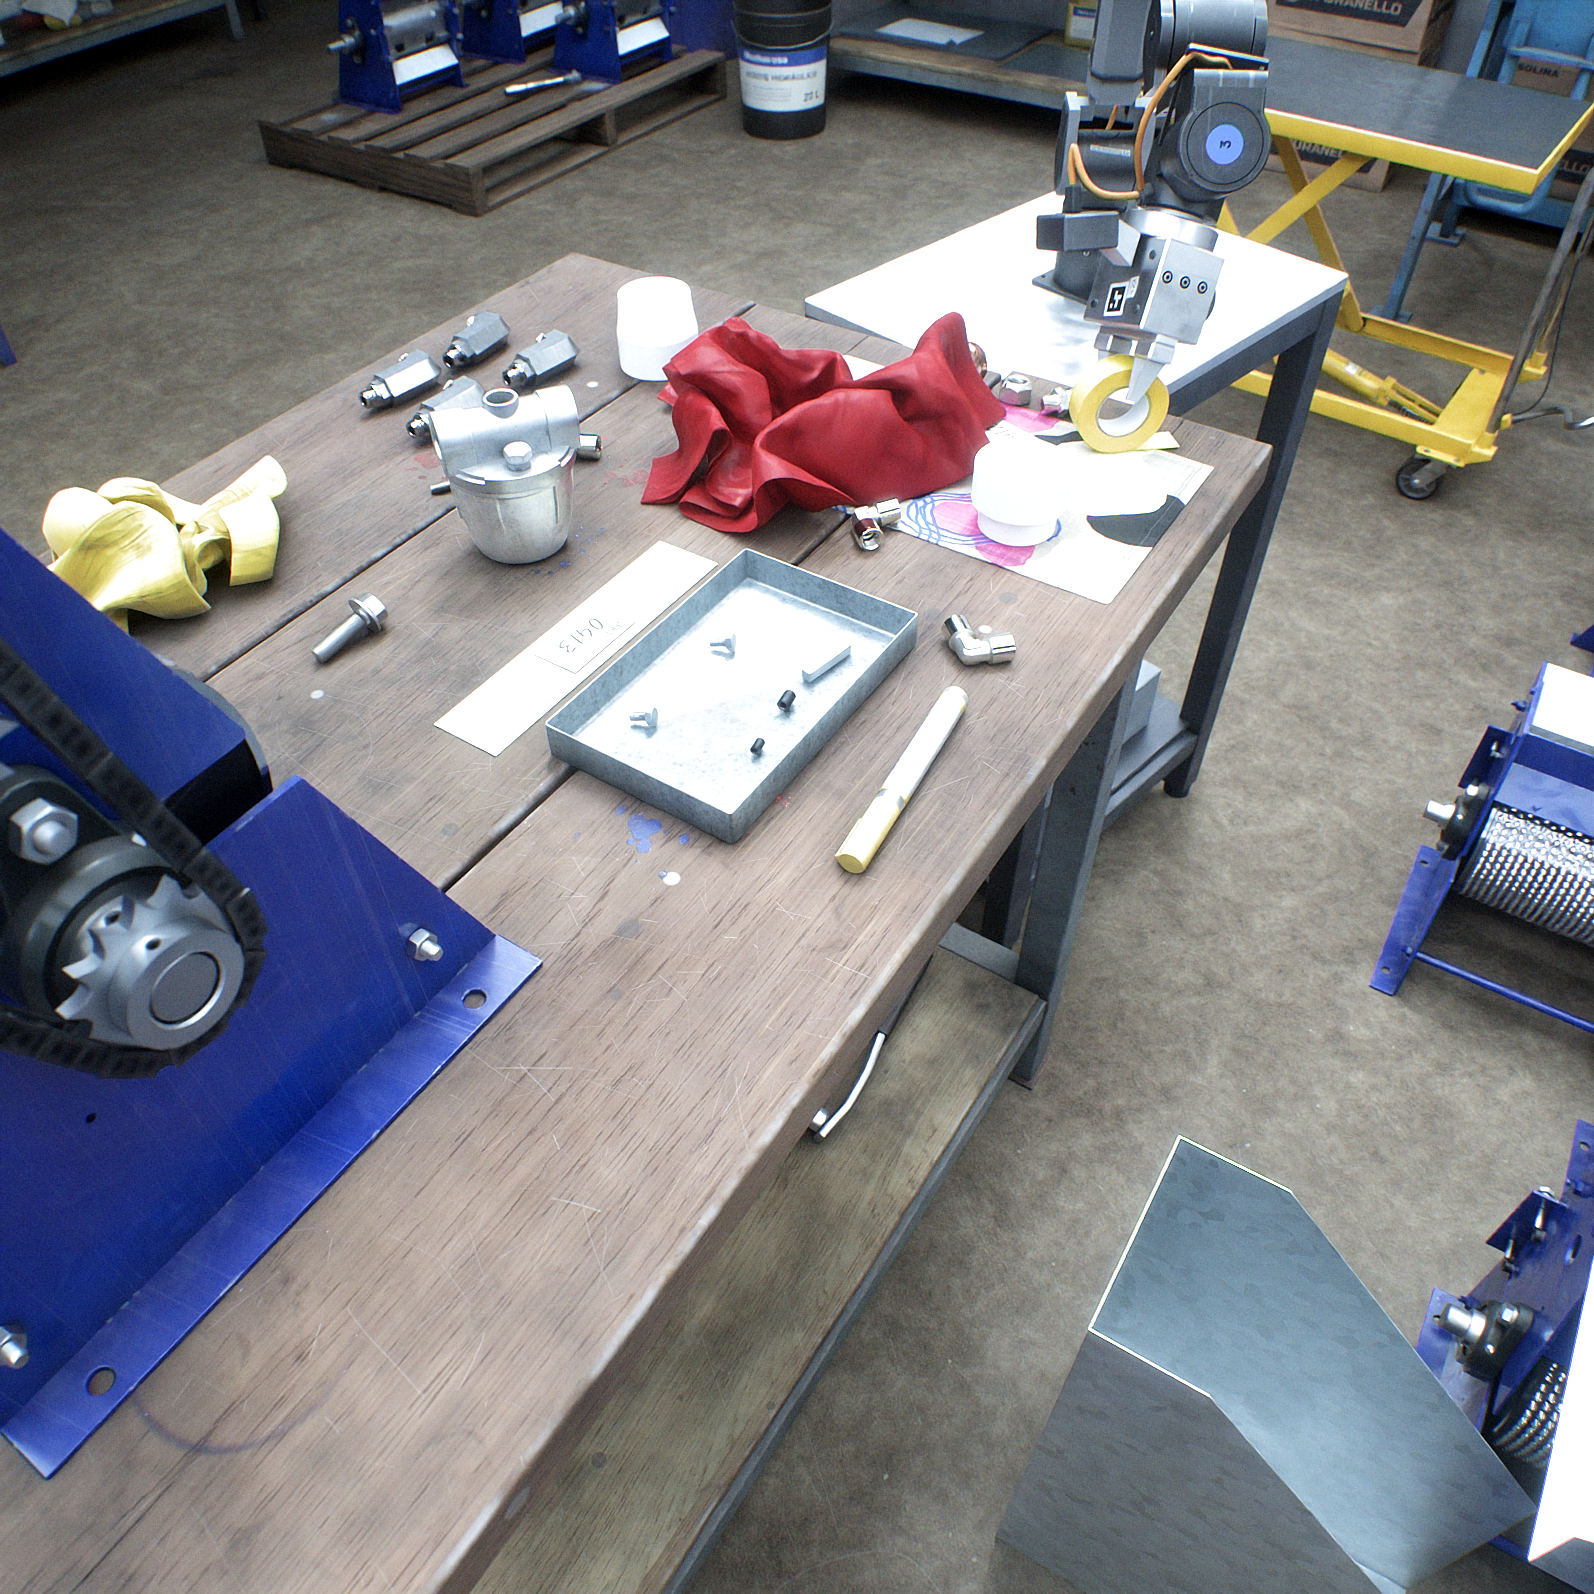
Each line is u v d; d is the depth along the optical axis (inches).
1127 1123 58.47
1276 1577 34.45
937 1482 47.83
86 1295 18.68
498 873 25.91
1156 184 32.94
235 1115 20.07
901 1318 52.33
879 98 160.59
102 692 14.97
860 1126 49.96
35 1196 17.08
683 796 26.19
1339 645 82.35
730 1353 43.83
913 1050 52.36
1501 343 112.10
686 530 34.35
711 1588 45.38
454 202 135.35
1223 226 91.46
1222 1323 39.54
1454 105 84.26
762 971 24.10
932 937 25.54
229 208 139.07
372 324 117.27
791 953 24.39
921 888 25.46
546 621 31.67
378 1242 20.40
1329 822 71.42
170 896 14.74
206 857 14.82
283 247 130.73
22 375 112.34
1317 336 51.85
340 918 20.41
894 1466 48.27
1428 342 101.70
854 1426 49.34
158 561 30.87
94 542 30.66
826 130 152.20
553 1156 21.46
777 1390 42.92
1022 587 32.35
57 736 12.47
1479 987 63.33
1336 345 111.73
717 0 166.57
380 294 121.85
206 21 197.21
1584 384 106.83
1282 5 130.52
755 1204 47.72
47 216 139.63
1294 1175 56.44
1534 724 58.78
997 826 26.70
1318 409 94.74
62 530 30.81
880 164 143.80
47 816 14.04
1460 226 130.89
